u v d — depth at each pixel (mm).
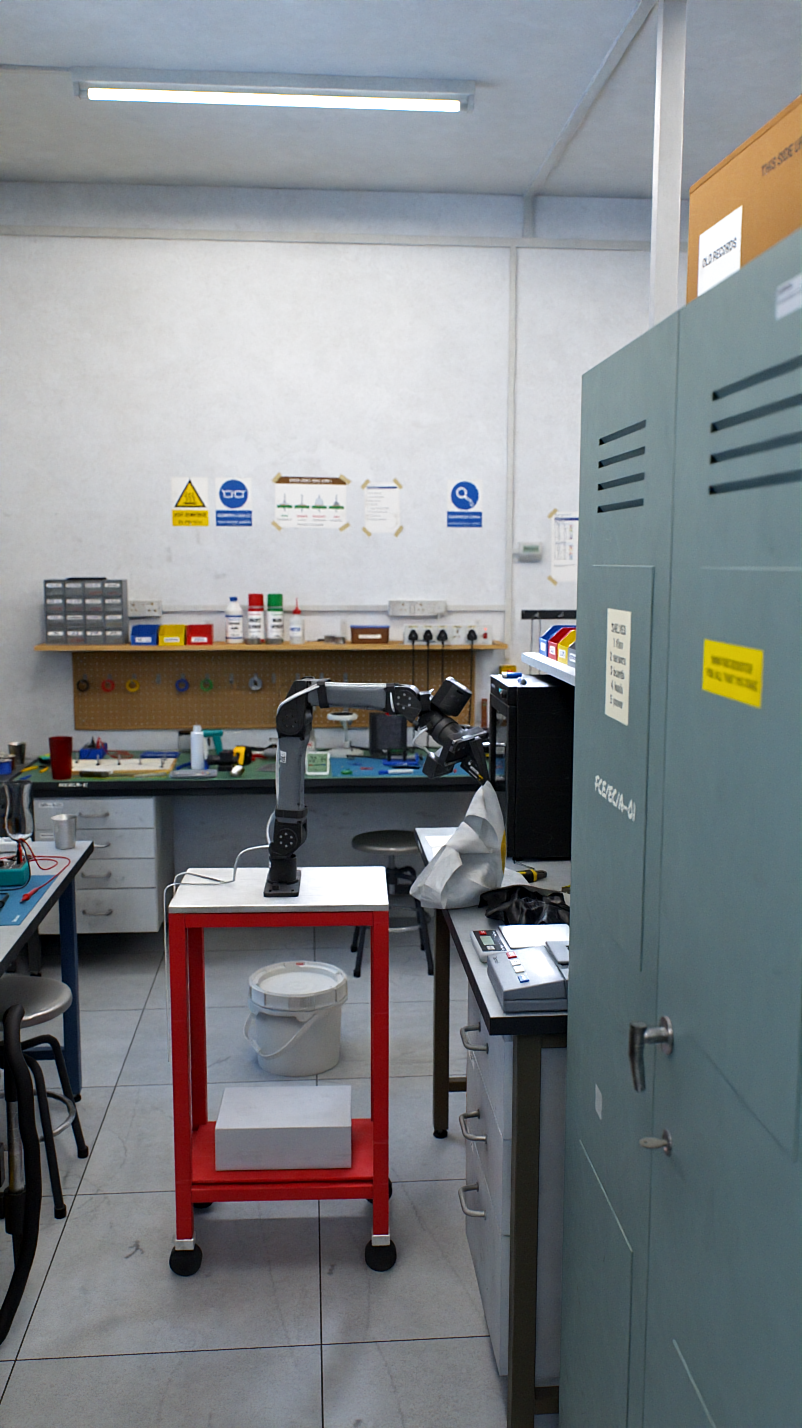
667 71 2878
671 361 1255
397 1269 2573
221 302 4723
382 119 3949
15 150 4257
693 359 1183
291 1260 2605
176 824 4990
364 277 4755
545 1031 1831
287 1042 3508
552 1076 1919
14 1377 2231
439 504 4900
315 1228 2730
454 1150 3092
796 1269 949
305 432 4817
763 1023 1009
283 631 4918
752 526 1030
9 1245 2660
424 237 4740
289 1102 2674
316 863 5062
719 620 1109
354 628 4742
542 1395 1962
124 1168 2997
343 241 4716
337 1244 2667
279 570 4883
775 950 981
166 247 4678
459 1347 2319
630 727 1419
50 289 4664
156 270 4686
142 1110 3313
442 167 4431
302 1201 2845
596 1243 1610
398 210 4731
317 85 3587
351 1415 2134
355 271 4749
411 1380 2225
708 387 1140
